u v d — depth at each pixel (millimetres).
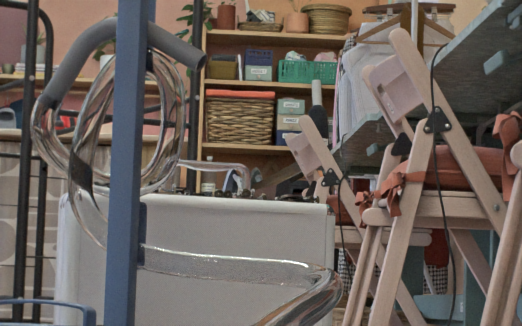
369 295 5459
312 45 7851
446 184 2687
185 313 1921
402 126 3077
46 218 5635
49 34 4807
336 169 3939
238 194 1989
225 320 1940
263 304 1962
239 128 7567
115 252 1648
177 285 1920
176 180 7685
